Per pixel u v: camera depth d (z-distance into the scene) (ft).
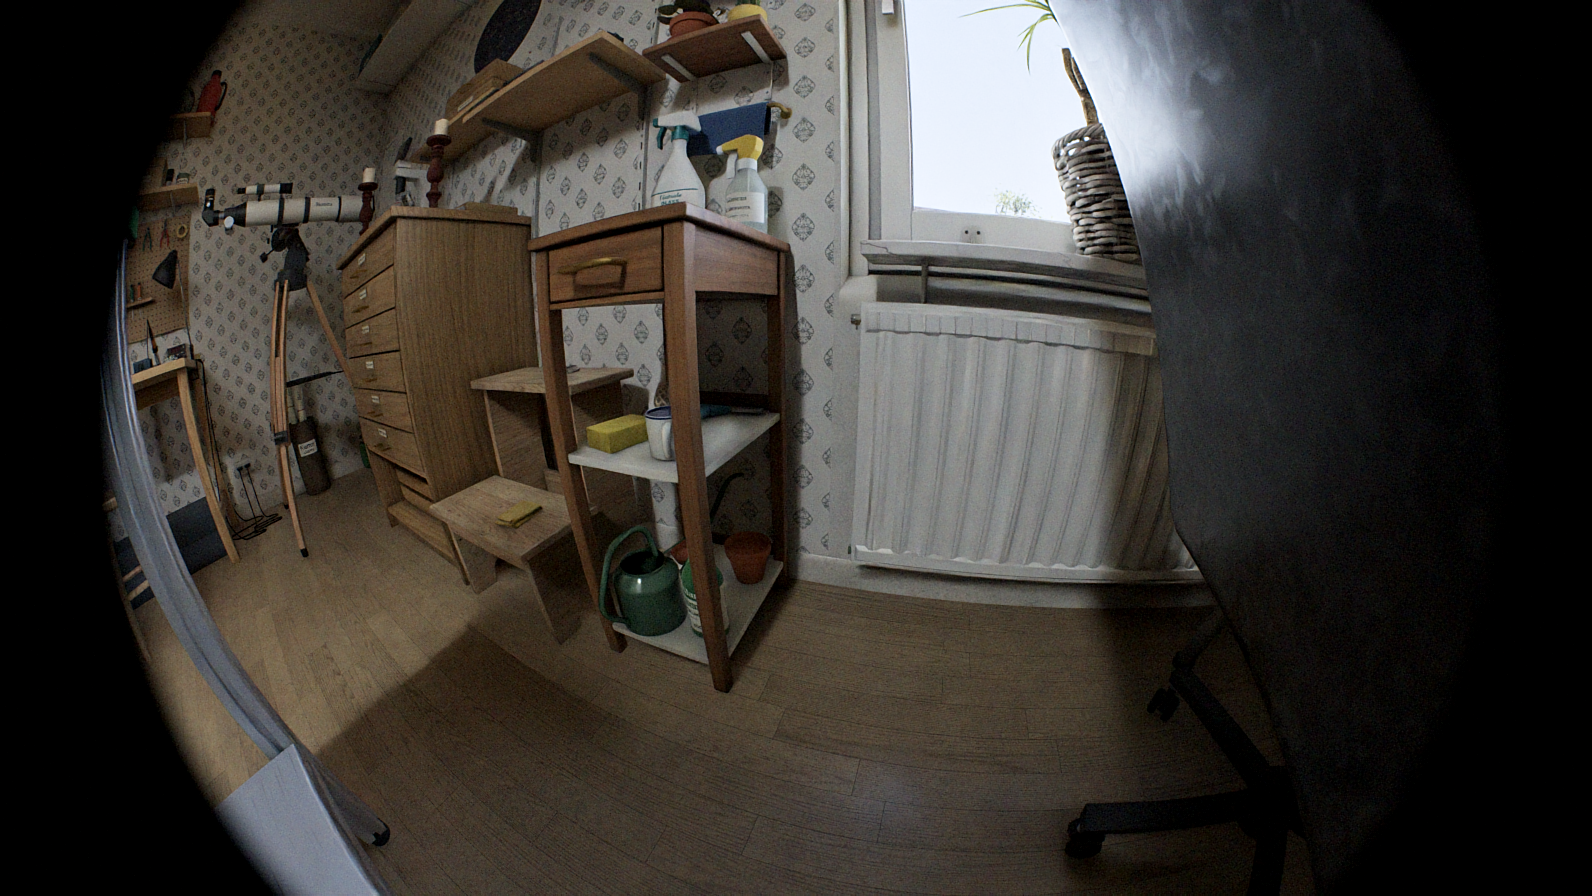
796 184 2.264
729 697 1.946
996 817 1.166
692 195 2.049
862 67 2.135
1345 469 0.260
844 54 2.034
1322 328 0.285
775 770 1.513
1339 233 0.194
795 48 1.970
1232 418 0.648
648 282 1.399
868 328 2.120
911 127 2.241
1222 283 0.574
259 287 2.121
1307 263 0.284
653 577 2.033
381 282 1.864
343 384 3.974
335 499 3.278
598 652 2.150
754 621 2.576
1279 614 0.421
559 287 1.526
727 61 1.991
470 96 2.117
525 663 1.927
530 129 2.458
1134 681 1.717
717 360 2.742
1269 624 0.455
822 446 2.704
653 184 2.501
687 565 1.988
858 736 1.709
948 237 2.368
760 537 2.717
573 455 1.775
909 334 2.081
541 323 1.601
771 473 2.670
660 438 1.698
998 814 1.179
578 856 0.914
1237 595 0.630
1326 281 0.251
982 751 1.535
